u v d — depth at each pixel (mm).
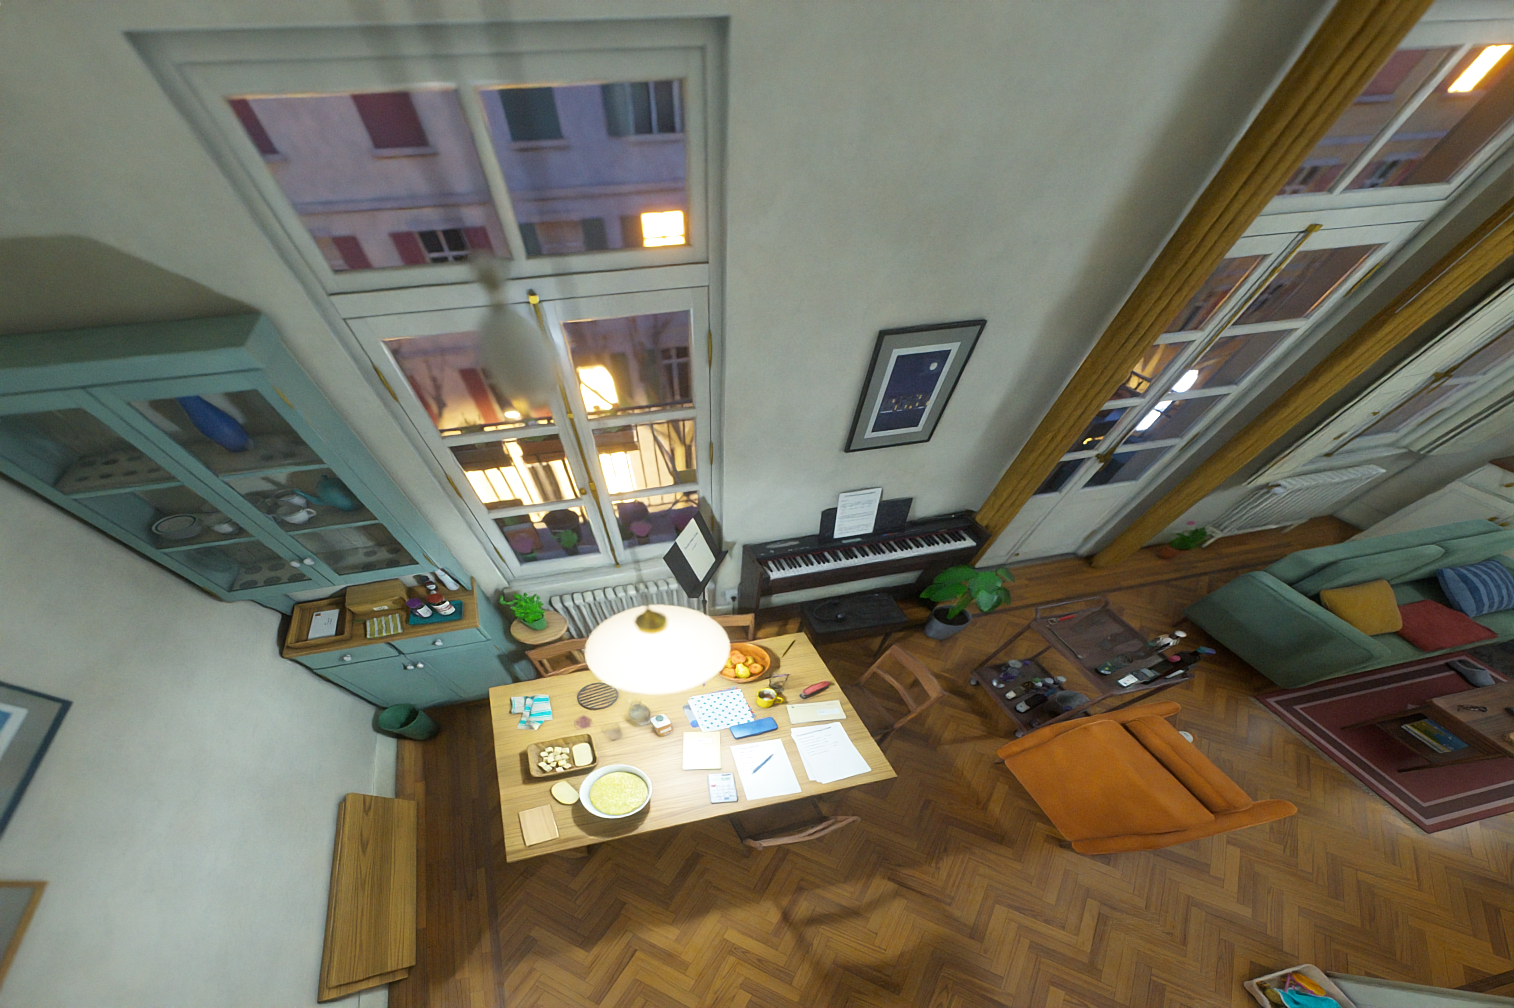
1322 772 2555
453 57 1021
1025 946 2098
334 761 2231
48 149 985
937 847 2358
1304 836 2357
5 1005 1005
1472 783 2498
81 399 1179
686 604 2872
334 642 2131
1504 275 2076
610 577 2594
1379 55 1183
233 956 1489
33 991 1051
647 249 1396
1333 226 1759
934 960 2072
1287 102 1234
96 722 1344
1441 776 2523
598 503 2145
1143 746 1888
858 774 1839
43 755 1187
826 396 1903
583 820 1751
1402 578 2687
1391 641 2551
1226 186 1384
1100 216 1522
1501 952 2052
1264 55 1255
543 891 2269
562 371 1639
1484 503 2988
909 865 2309
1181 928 2128
